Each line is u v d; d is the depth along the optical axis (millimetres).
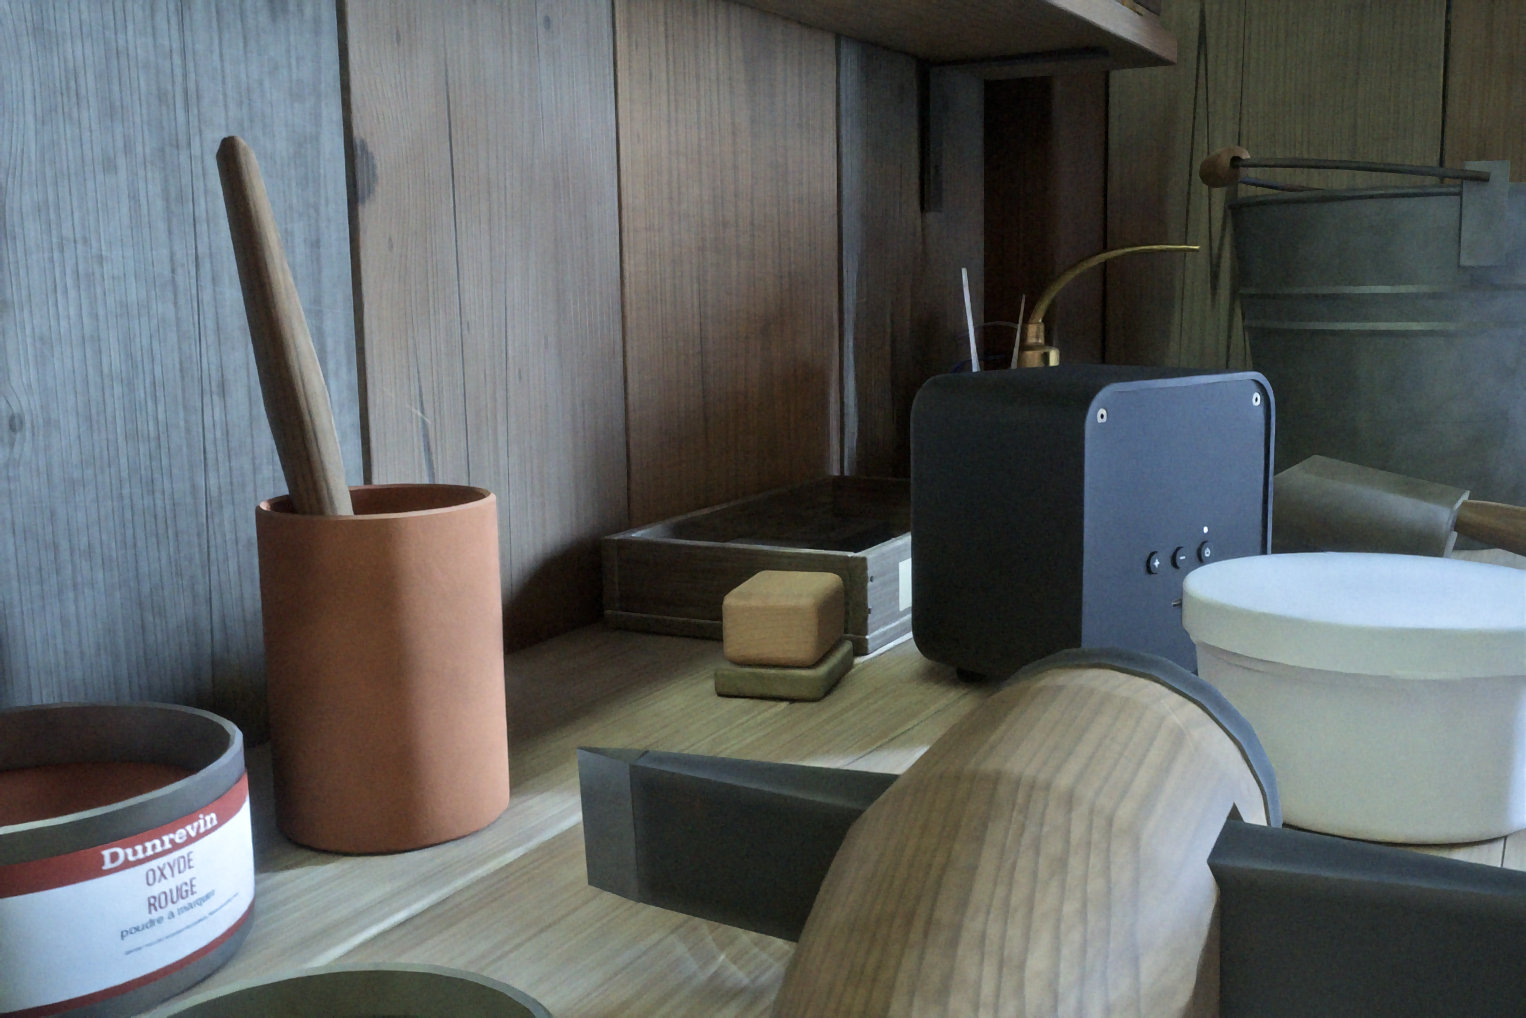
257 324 473
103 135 499
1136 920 257
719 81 850
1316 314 902
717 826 340
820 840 325
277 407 471
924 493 609
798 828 328
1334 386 905
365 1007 311
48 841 334
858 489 929
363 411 615
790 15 892
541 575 724
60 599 493
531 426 711
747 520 843
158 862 352
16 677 481
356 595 437
